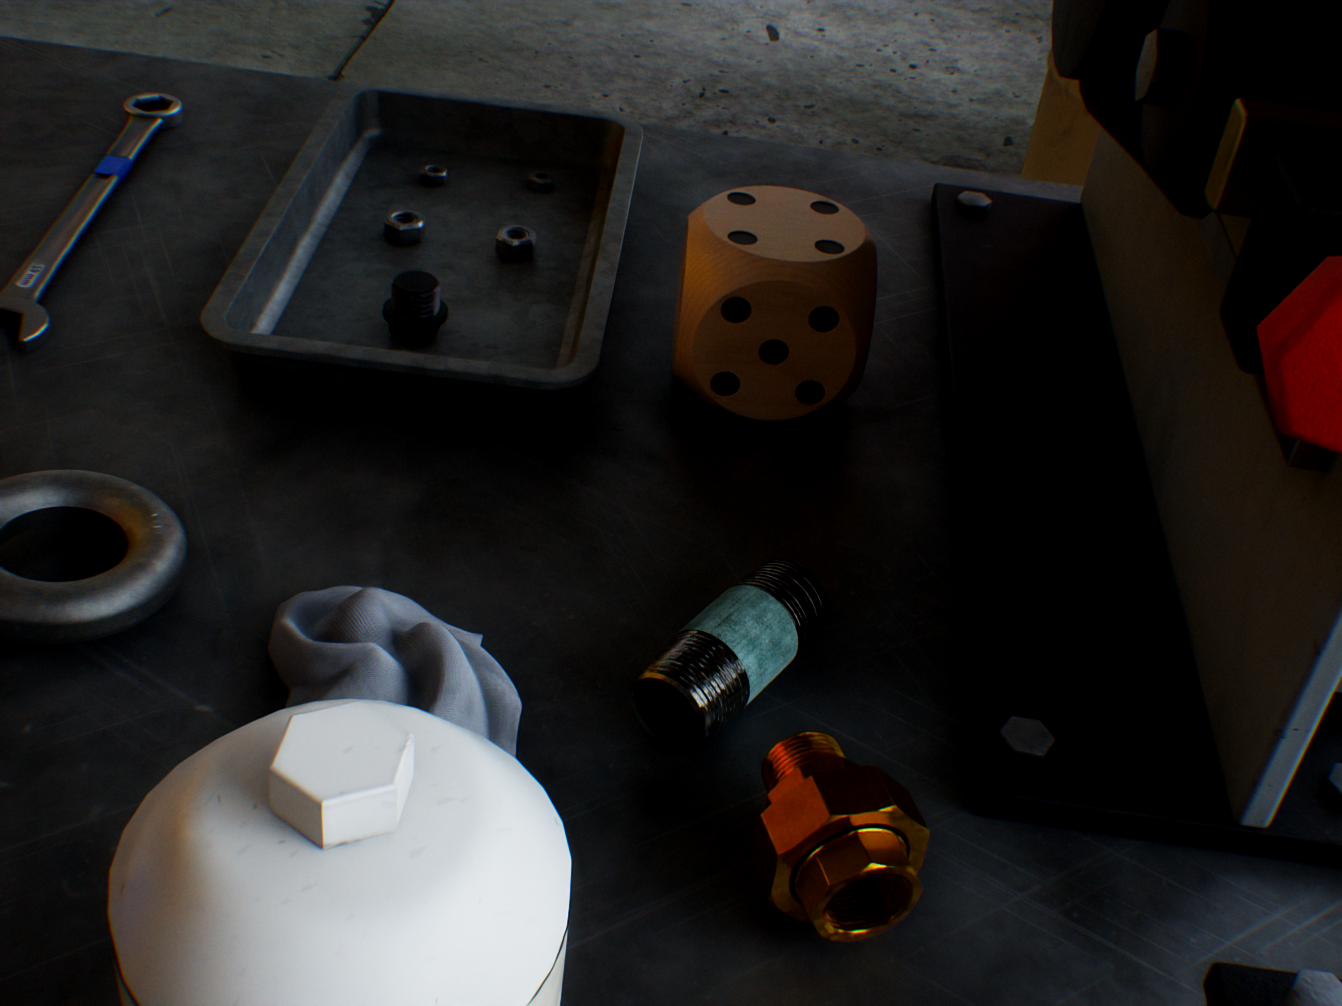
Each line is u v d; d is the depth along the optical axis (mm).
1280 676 487
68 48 932
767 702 551
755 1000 452
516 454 652
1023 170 2926
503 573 591
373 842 295
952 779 530
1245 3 494
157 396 658
